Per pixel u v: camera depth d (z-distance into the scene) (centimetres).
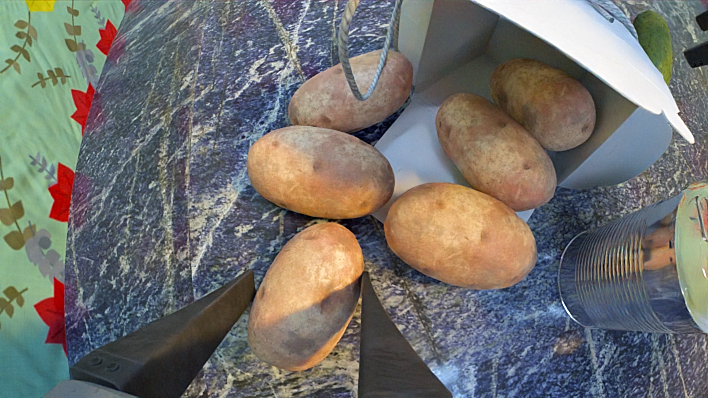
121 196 25.0
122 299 21.6
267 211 22.6
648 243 9.9
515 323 17.8
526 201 15.8
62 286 22.4
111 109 29.6
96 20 31.2
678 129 5.0
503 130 16.3
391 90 19.4
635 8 26.4
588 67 5.3
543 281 18.4
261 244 21.8
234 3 32.6
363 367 8.0
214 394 18.3
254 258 21.5
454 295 19.0
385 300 19.5
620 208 19.0
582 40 6.7
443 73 23.9
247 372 18.8
